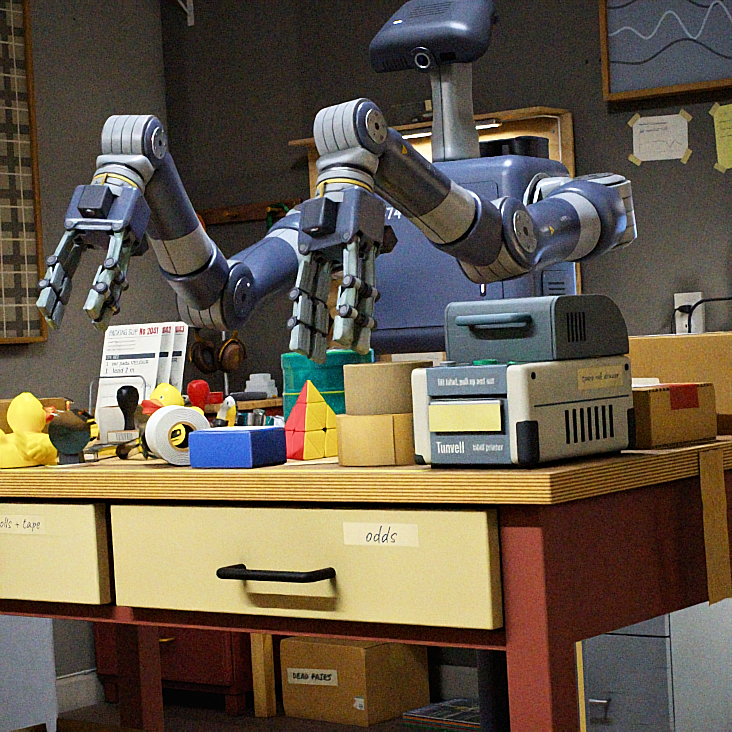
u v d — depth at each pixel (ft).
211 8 17.756
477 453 5.465
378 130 6.830
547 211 7.872
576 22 15.345
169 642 16.543
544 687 5.369
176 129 18.113
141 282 17.847
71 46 17.217
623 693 13.109
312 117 17.082
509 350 5.587
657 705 12.949
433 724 15.256
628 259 15.170
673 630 12.962
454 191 7.220
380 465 5.843
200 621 6.193
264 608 5.923
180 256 7.948
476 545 5.414
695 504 6.138
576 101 15.386
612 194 8.351
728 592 6.014
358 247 6.637
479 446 5.459
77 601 6.442
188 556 6.111
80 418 6.632
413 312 8.820
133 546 6.262
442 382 5.532
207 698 17.137
